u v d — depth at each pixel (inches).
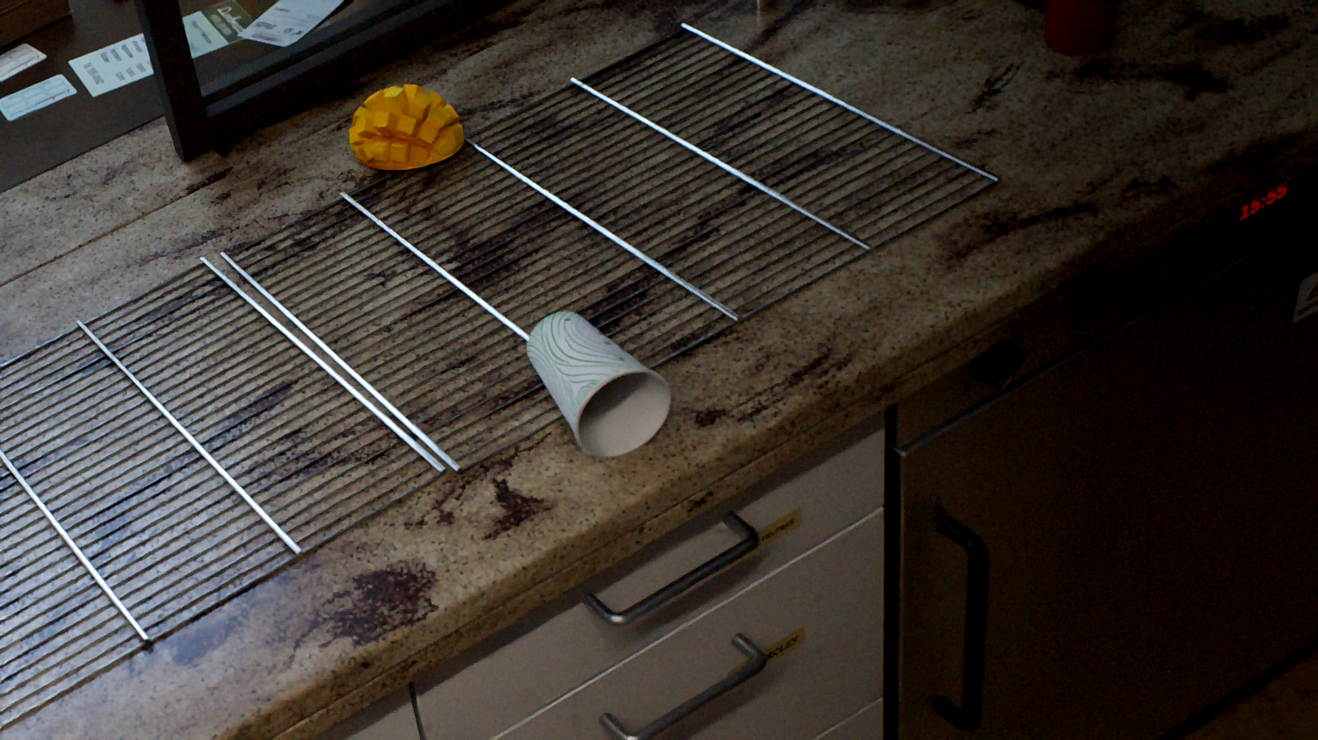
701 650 60.54
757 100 67.46
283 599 53.19
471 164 68.54
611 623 55.35
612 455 54.48
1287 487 73.26
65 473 59.97
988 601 67.15
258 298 65.13
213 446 59.31
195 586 54.45
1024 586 67.80
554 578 53.23
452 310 62.01
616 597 57.00
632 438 54.85
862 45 68.84
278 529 55.09
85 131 77.40
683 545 57.32
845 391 55.20
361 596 52.58
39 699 52.33
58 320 66.93
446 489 55.23
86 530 57.40
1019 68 65.39
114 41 83.24
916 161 62.57
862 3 71.06
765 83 68.37
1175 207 58.38
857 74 67.43
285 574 53.97
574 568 53.42
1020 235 58.37
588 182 66.03
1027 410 62.27
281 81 73.68
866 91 66.46
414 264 64.42
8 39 85.38
